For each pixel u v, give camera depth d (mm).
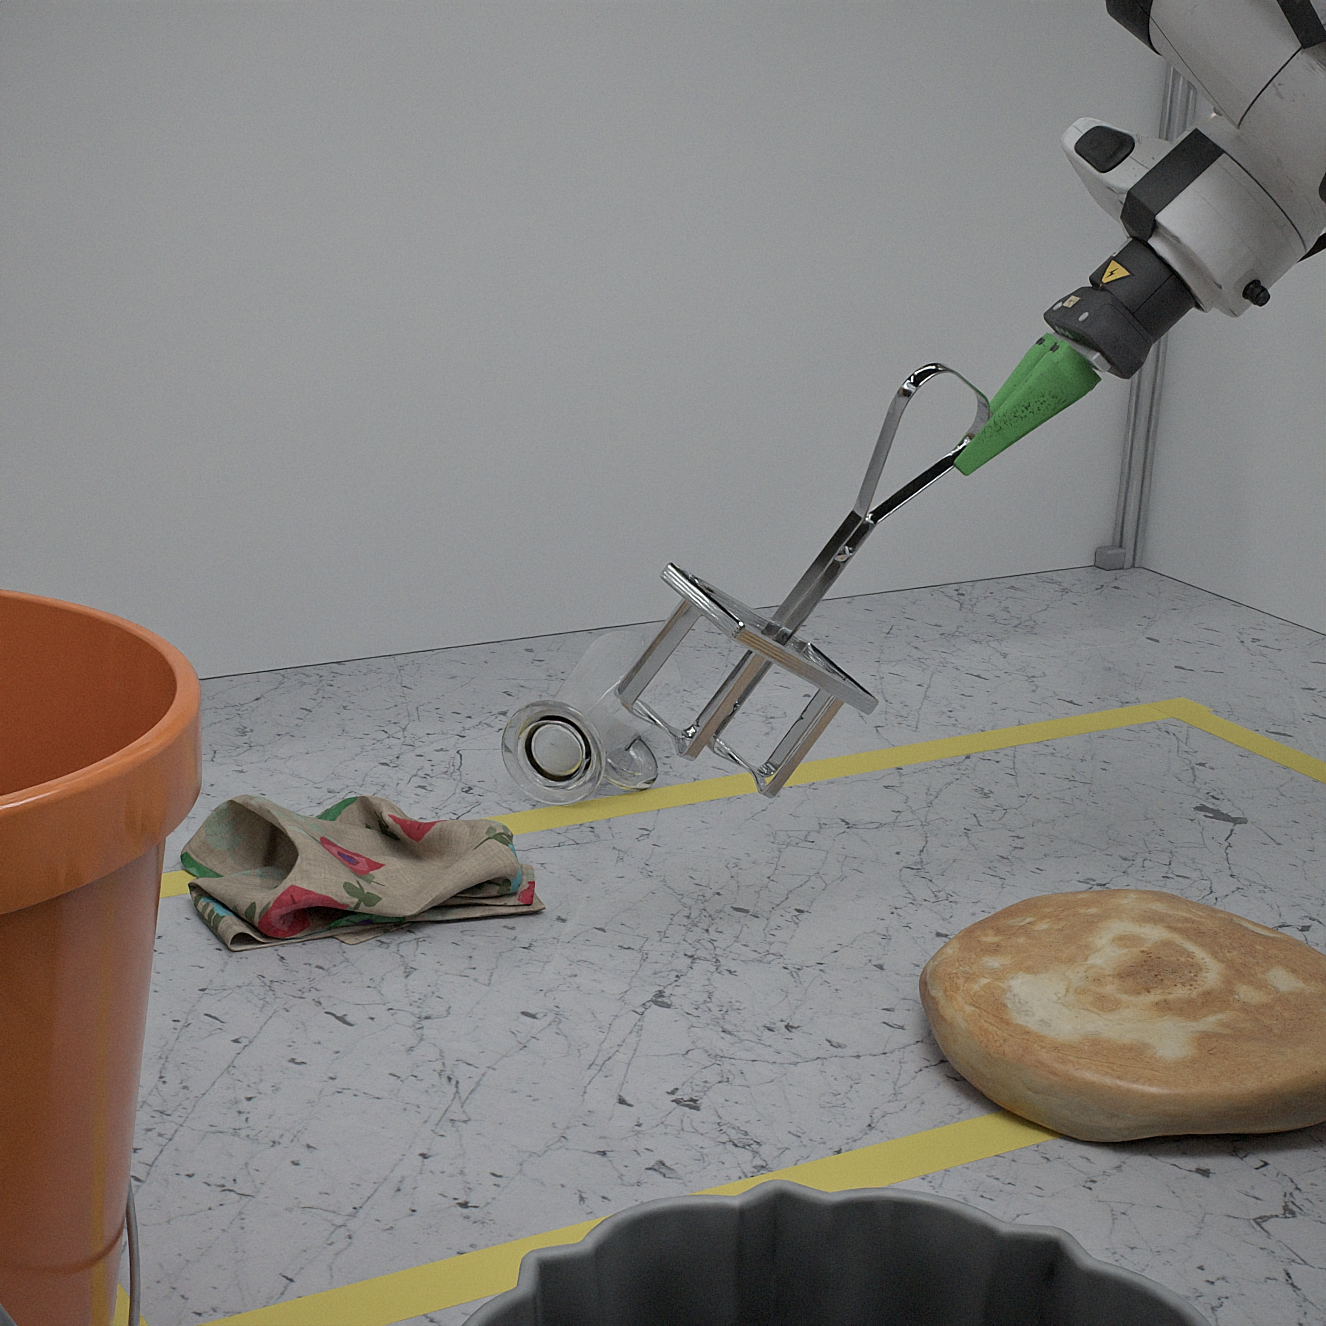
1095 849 1400
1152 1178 1028
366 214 1584
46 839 667
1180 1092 1035
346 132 1559
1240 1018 1100
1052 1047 1061
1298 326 1853
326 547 1642
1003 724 1615
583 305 1694
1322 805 1492
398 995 1164
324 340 1595
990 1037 1076
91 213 1484
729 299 1759
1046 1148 1049
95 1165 755
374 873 1273
